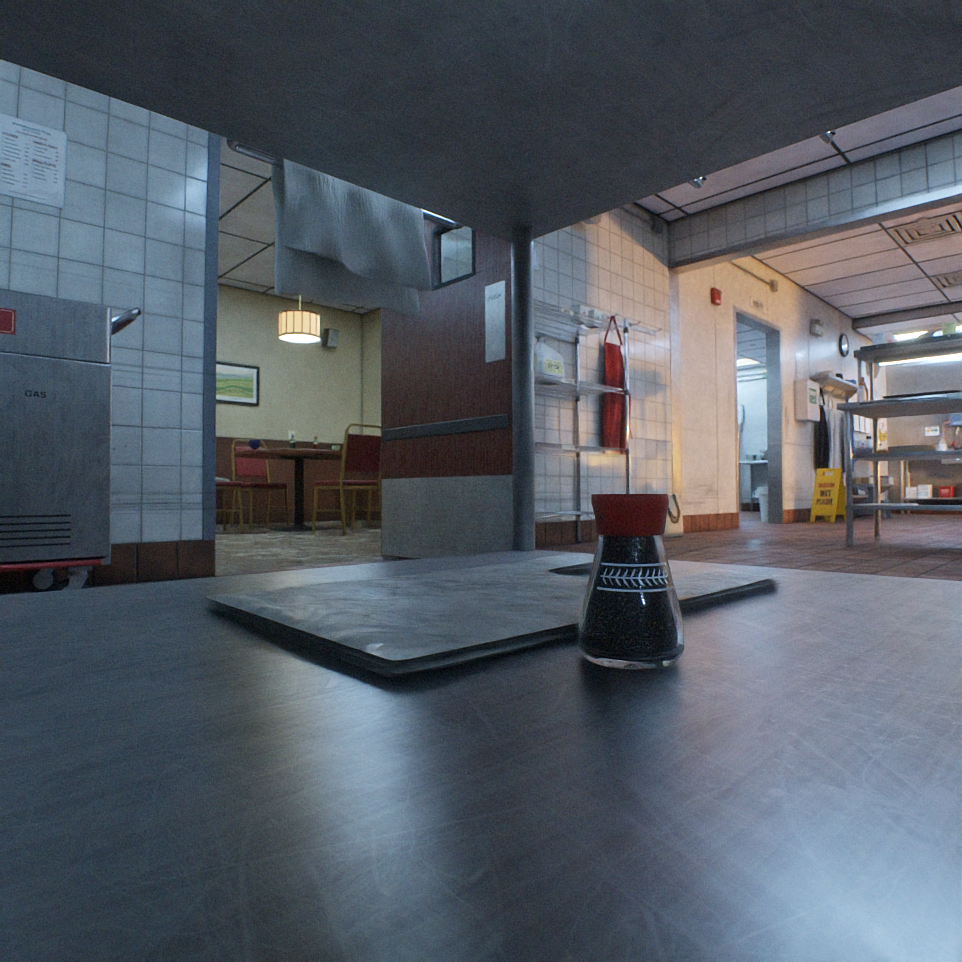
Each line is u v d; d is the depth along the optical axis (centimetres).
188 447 262.6
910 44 65.3
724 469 595.4
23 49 65.3
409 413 324.5
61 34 63.4
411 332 324.0
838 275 701.2
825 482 707.8
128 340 246.9
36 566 172.3
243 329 746.9
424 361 316.2
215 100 76.0
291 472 786.6
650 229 513.0
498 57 69.1
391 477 335.1
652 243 514.6
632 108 78.6
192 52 67.2
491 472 281.9
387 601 52.7
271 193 508.2
